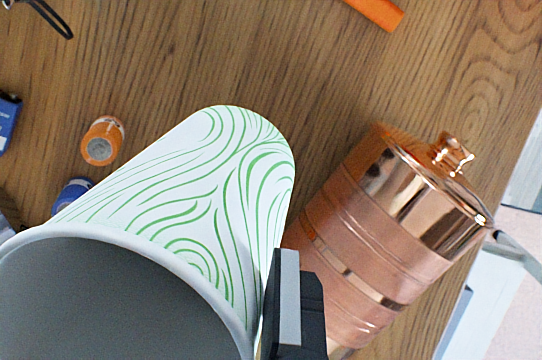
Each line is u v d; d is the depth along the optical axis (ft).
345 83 1.619
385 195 1.372
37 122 1.564
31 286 0.616
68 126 1.576
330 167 1.692
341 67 1.603
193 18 1.522
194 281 0.475
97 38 1.513
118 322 0.702
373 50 1.598
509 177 1.762
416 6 1.573
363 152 1.448
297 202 1.715
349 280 1.412
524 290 4.853
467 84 1.657
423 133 1.689
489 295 4.246
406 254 1.382
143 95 1.571
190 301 0.753
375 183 1.388
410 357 1.932
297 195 1.709
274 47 1.567
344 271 1.412
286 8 1.539
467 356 4.396
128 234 0.477
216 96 1.592
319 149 1.671
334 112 1.641
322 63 1.595
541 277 3.995
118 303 0.715
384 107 1.652
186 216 0.539
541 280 3.987
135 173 0.598
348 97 1.632
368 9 1.516
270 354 0.465
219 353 0.667
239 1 1.521
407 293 1.446
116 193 0.554
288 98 1.615
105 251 0.724
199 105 1.595
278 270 0.527
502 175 1.758
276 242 0.667
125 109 1.578
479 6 1.591
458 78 1.648
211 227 0.547
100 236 0.476
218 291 0.485
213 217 0.560
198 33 1.535
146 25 1.515
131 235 0.477
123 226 0.498
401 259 1.386
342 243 1.412
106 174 1.629
